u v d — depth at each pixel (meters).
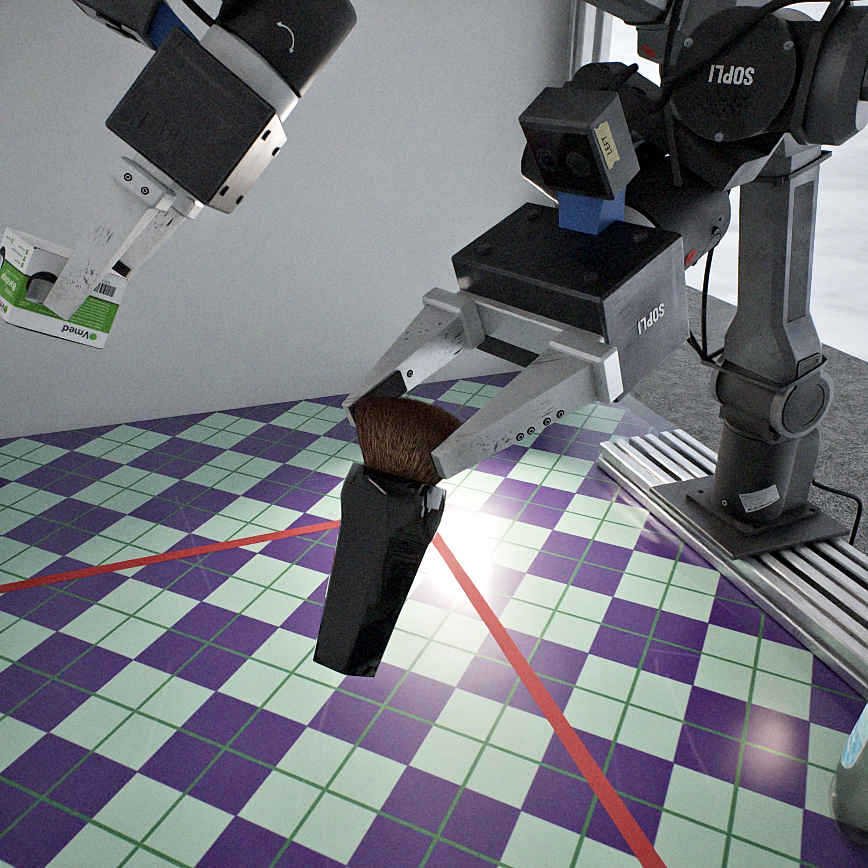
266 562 0.758
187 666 0.634
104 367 0.988
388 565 0.348
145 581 0.731
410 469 0.348
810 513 0.765
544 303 0.376
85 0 0.410
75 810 0.519
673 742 0.570
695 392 2.965
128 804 0.523
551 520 0.826
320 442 0.980
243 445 0.972
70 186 0.896
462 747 0.564
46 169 0.882
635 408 1.082
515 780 0.540
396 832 0.505
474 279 0.406
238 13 0.417
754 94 0.368
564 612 0.695
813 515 0.768
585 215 0.389
